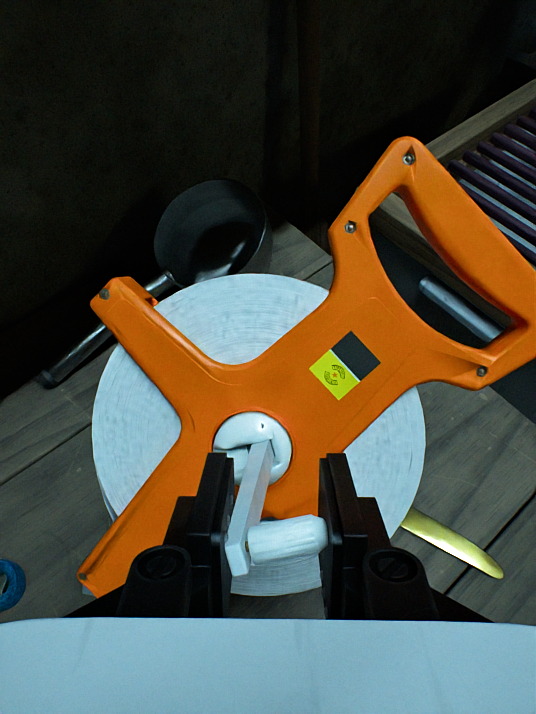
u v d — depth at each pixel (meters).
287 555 0.118
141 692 0.058
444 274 0.583
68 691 0.059
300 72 0.569
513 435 0.489
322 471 0.134
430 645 0.065
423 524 0.441
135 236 0.617
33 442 0.488
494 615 0.405
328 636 0.066
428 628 0.067
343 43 0.633
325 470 0.135
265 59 0.570
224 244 0.602
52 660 0.063
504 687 0.059
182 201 0.563
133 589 0.094
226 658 0.063
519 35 0.906
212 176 0.636
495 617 0.404
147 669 0.061
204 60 0.519
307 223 0.730
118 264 0.629
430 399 0.511
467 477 0.467
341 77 0.672
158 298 0.583
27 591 0.417
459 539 0.434
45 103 0.442
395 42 0.697
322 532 0.118
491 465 0.473
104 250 0.599
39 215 0.511
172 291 0.588
